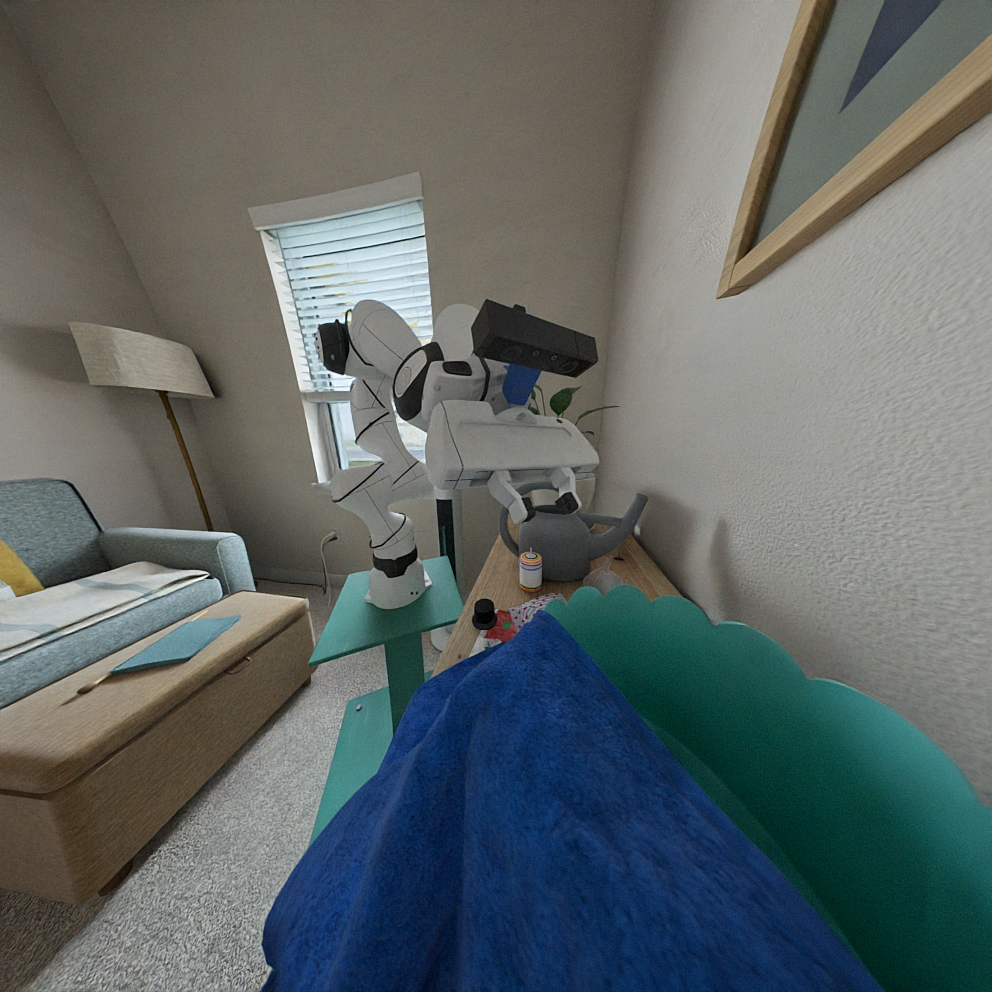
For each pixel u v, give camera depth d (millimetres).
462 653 305
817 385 243
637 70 907
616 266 1008
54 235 1362
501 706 126
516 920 93
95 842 657
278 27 1126
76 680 770
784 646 266
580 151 969
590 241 1011
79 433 1374
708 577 372
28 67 1385
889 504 197
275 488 1704
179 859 731
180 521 1663
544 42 945
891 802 143
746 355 322
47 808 613
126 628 971
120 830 684
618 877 82
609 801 96
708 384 388
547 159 994
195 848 741
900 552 192
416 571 699
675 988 71
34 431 1291
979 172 185
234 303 1450
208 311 1499
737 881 86
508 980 90
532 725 114
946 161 198
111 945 654
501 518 475
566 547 424
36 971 653
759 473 293
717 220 408
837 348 232
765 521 284
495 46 976
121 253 1505
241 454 1700
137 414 1515
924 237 198
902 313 201
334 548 1707
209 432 1715
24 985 644
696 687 209
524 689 128
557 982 83
